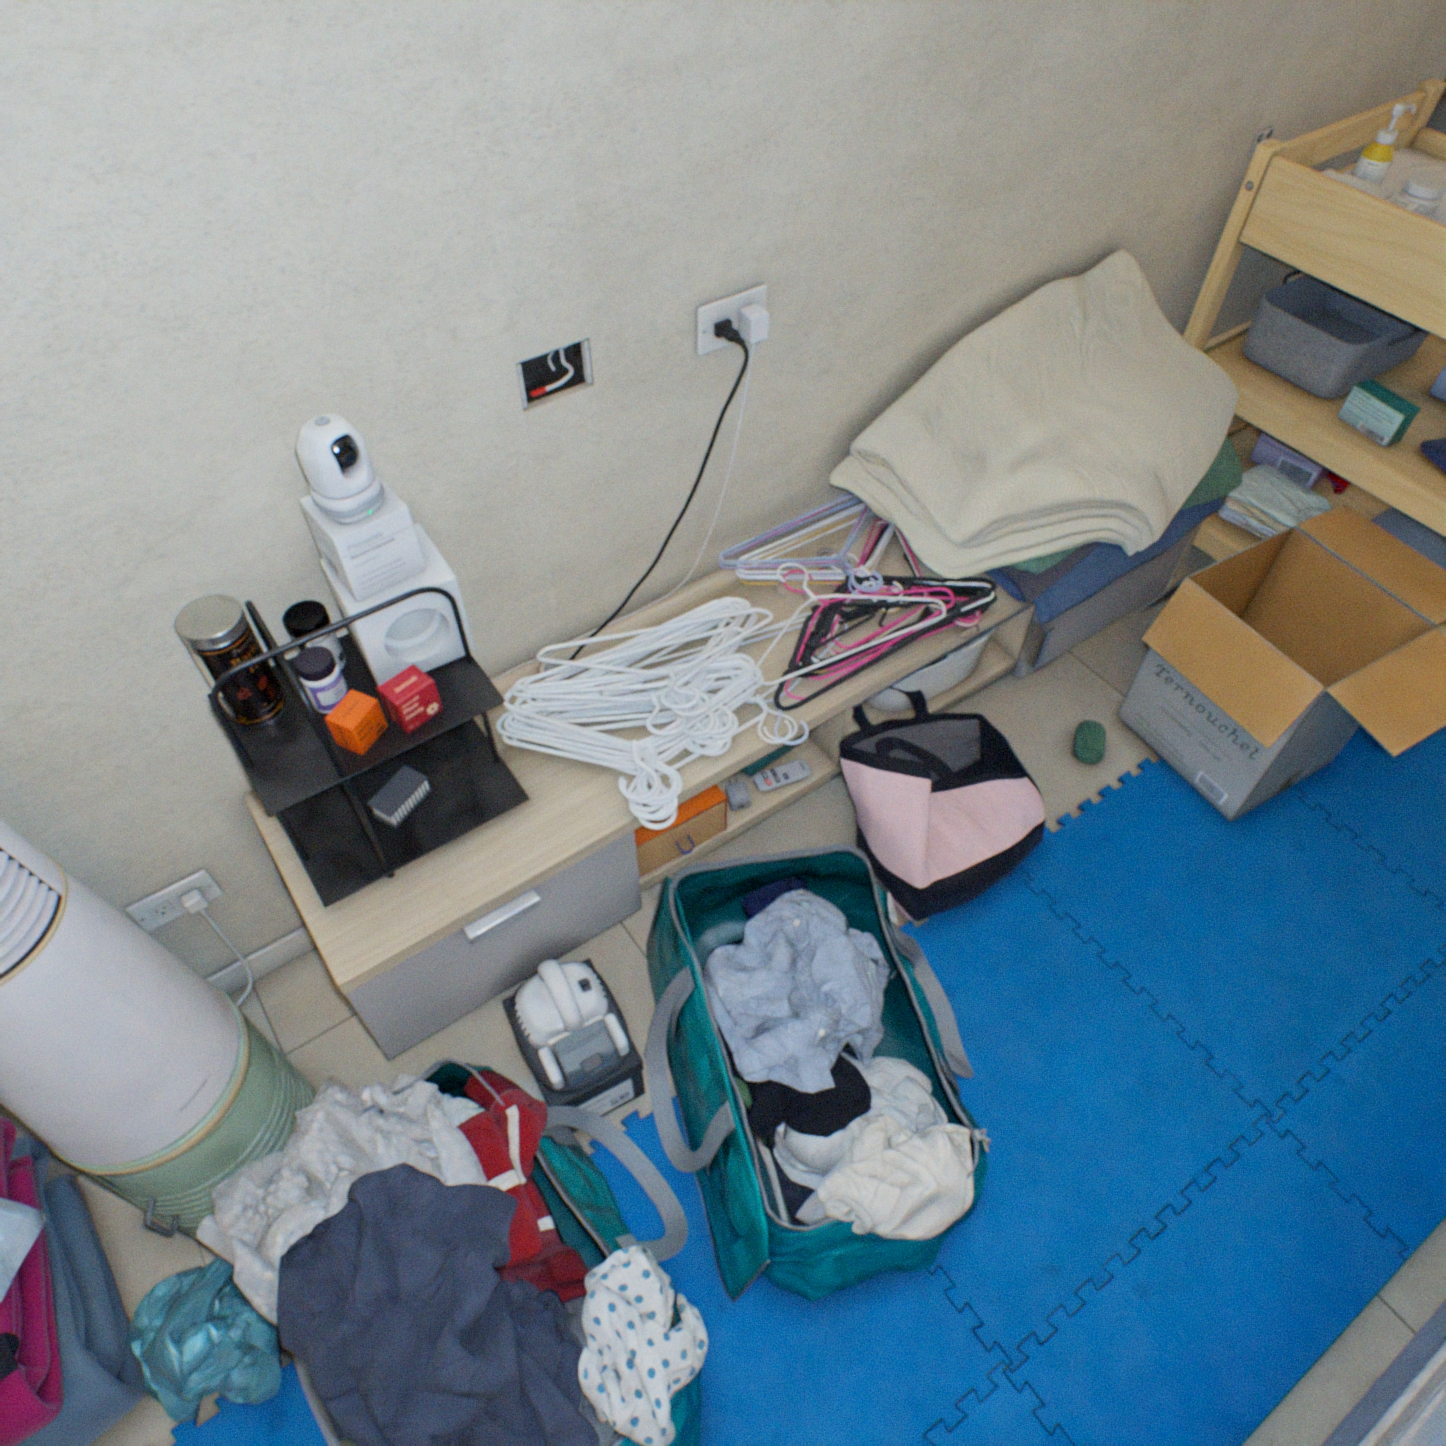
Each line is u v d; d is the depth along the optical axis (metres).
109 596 1.192
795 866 1.706
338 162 1.034
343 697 1.301
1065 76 1.547
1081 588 1.814
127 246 0.973
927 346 1.772
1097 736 2.109
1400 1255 1.541
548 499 1.491
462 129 1.083
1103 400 1.795
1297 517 2.246
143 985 1.159
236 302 1.063
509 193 1.159
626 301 1.346
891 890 1.876
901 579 1.747
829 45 1.276
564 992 1.472
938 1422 1.403
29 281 0.946
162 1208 1.403
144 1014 1.161
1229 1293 1.505
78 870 1.428
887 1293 1.501
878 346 1.697
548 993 1.550
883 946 1.800
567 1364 1.166
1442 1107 1.678
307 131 0.999
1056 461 1.720
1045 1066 1.715
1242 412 2.119
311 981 1.810
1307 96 1.952
